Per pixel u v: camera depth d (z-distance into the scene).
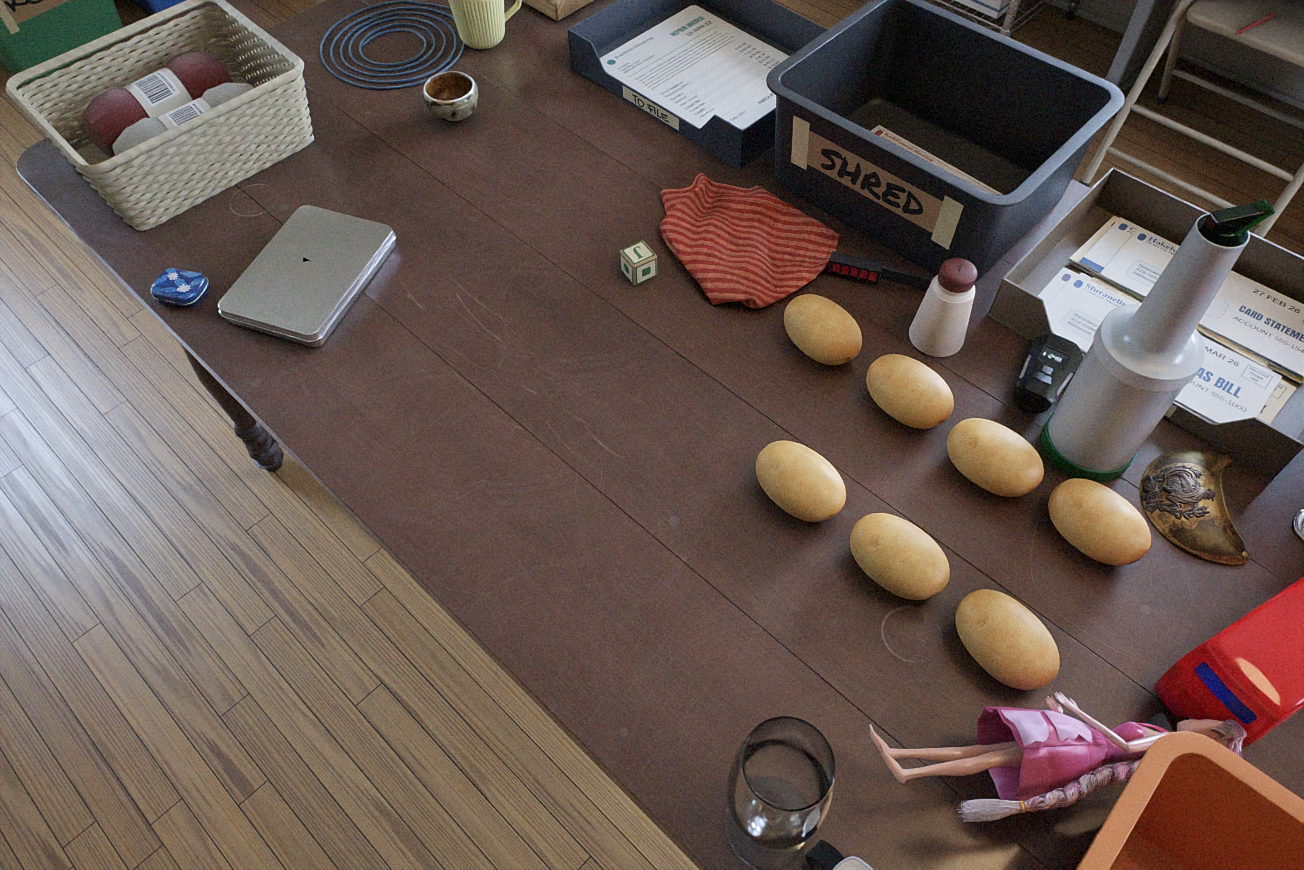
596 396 1.042
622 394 1.043
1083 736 0.729
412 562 0.927
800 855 0.767
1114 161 2.408
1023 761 0.714
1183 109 2.526
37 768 1.566
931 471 0.979
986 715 0.783
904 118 1.308
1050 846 0.768
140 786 1.547
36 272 2.236
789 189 1.226
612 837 1.490
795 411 1.026
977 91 1.221
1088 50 2.687
